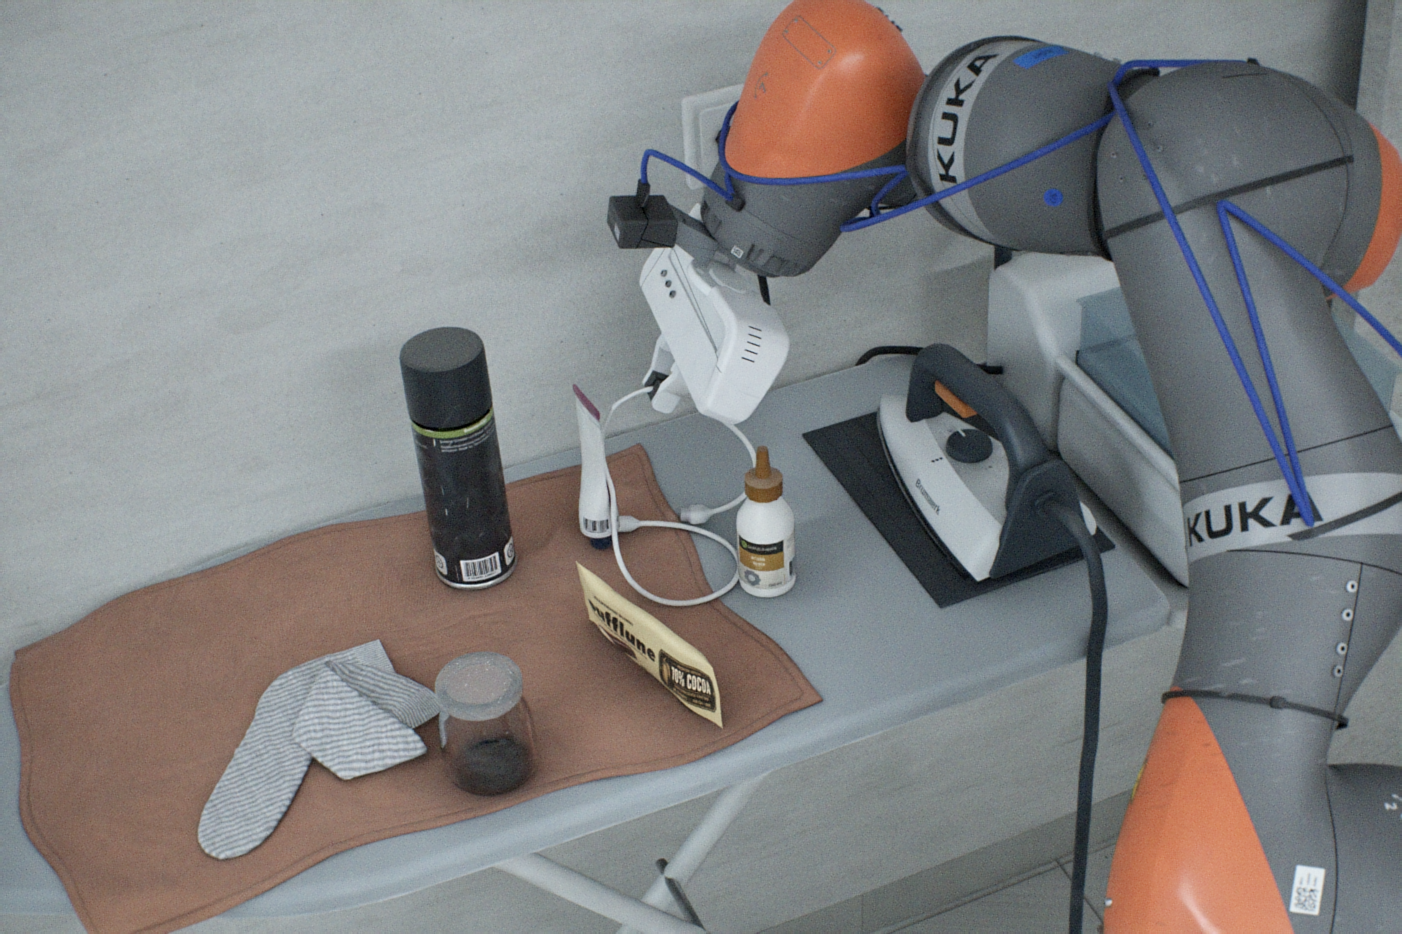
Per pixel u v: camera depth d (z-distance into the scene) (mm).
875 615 1534
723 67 1658
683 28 1621
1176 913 1005
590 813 1393
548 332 1739
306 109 1527
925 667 1485
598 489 1565
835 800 2252
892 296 1871
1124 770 2449
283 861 1360
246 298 1599
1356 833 993
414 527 1646
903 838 2343
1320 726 1013
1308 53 1907
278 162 1543
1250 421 1042
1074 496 1527
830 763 2211
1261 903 985
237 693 1498
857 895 2370
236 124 1509
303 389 1671
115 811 1402
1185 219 1037
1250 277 1030
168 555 1708
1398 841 990
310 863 1358
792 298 1825
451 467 1506
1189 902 1001
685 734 1442
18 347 1536
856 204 1428
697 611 1546
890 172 1275
